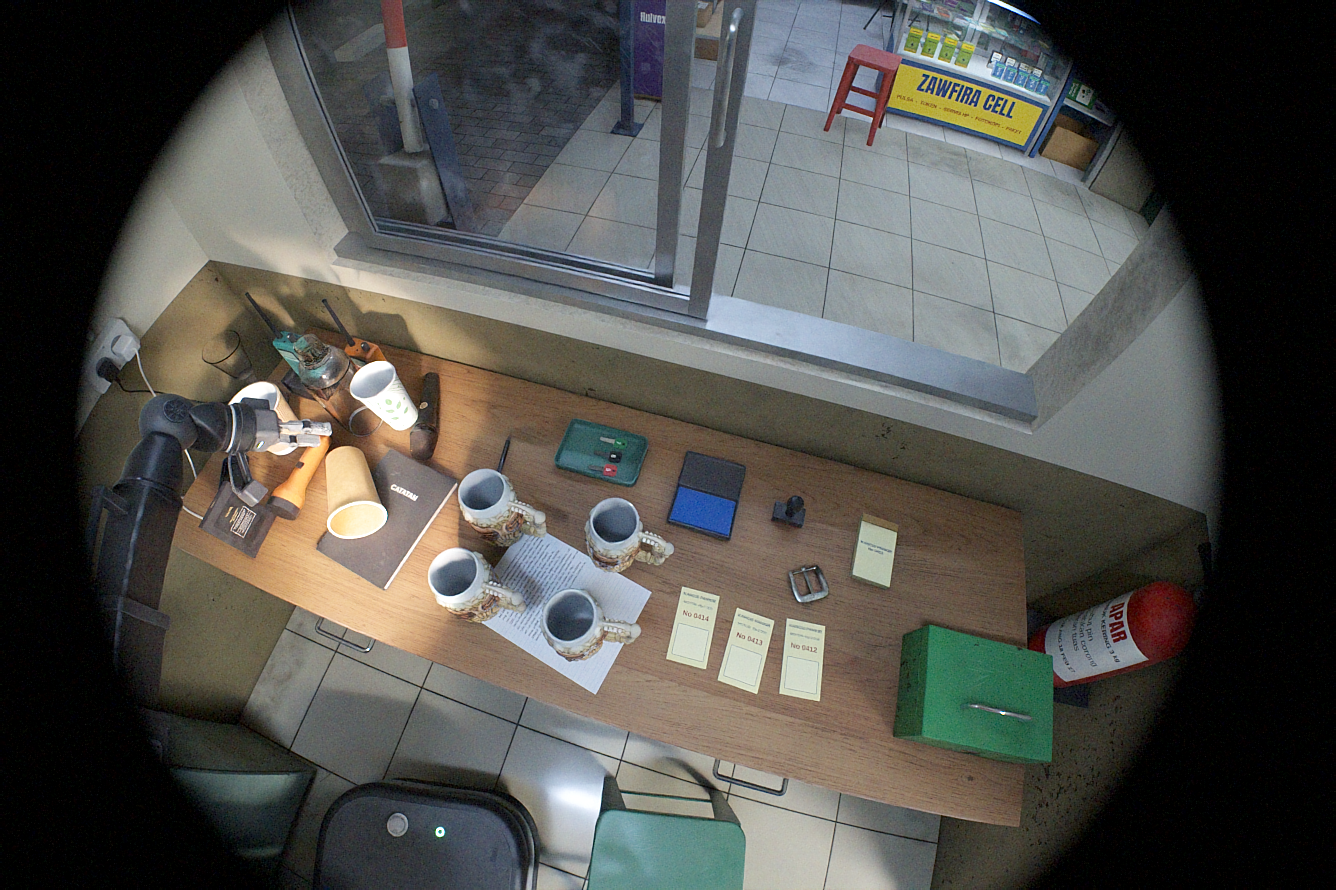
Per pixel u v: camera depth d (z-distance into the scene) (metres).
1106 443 0.665
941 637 0.669
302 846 1.138
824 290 2.200
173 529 0.497
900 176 2.709
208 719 1.166
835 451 0.887
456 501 0.844
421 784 1.098
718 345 0.767
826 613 0.768
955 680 0.640
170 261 0.843
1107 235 2.592
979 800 0.634
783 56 3.505
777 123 2.946
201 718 1.140
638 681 0.713
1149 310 0.495
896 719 0.686
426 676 1.386
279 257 0.865
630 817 0.868
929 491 0.877
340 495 0.742
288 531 0.806
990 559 0.815
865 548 0.807
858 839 1.205
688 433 0.923
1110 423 0.632
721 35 0.439
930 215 2.533
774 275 2.237
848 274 2.259
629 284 0.753
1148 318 0.496
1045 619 0.959
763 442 0.928
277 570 0.772
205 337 0.976
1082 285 2.330
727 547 0.817
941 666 0.649
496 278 0.799
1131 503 0.750
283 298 0.982
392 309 0.909
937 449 0.799
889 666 0.729
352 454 0.805
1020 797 0.632
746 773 1.287
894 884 1.146
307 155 0.720
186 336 0.930
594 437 0.909
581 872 1.161
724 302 0.785
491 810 1.009
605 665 0.723
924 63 2.748
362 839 0.958
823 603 0.775
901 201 2.581
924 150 2.886
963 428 0.740
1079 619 0.812
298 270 0.884
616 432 0.907
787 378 0.766
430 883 0.926
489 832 0.984
